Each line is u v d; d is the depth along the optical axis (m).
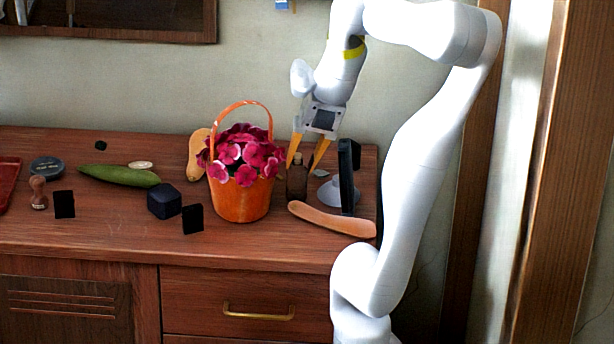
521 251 1.913
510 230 2.138
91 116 2.503
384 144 2.498
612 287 1.908
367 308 1.899
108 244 2.204
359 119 2.468
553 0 1.805
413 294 2.717
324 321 2.277
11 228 2.233
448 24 1.732
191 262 2.198
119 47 2.408
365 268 1.901
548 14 1.846
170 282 2.247
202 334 2.315
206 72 2.429
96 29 2.367
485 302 2.423
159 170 2.401
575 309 1.922
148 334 2.324
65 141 2.477
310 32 2.364
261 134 2.288
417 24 1.799
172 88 2.454
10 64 2.444
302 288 2.235
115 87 2.461
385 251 1.866
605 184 1.798
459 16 1.738
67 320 2.315
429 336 2.784
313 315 2.270
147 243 2.209
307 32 2.364
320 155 2.264
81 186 2.349
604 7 1.621
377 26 1.945
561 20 1.658
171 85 2.450
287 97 2.450
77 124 2.517
